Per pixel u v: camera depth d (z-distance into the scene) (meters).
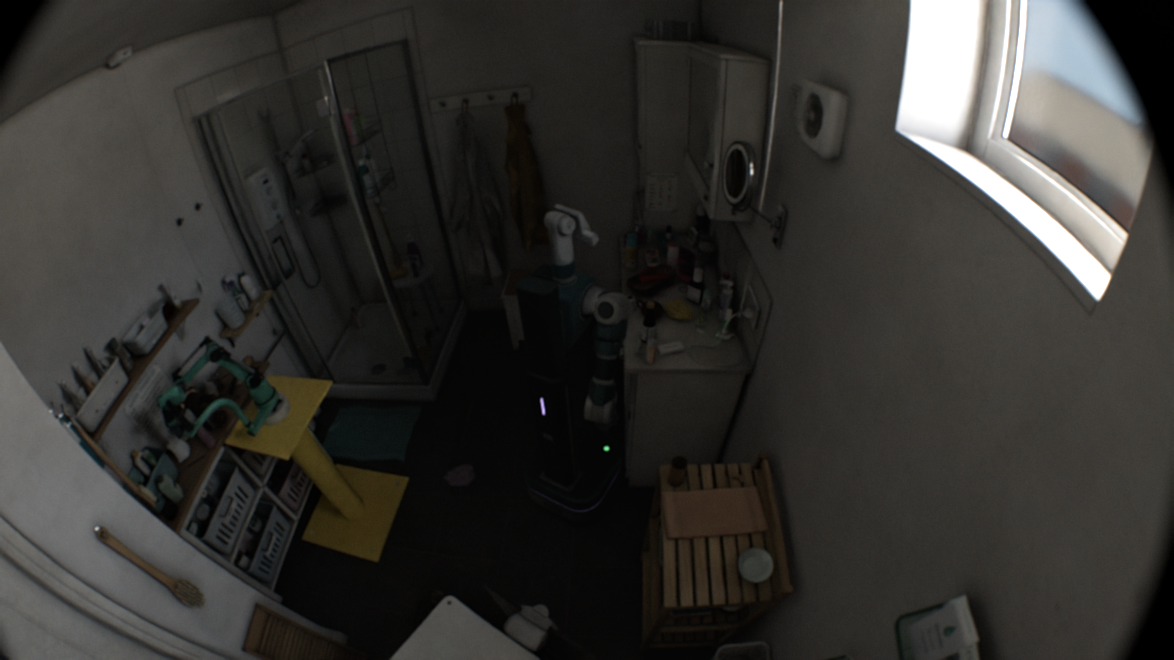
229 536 1.534
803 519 1.008
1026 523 0.293
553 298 1.253
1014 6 0.246
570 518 2.002
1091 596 0.152
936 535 0.478
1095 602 0.143
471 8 1.794
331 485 1.870
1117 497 0.152
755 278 1.441
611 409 1.448
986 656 0.290
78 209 0.869
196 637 0.823
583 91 2.126
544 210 2.630
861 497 0.733
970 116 0.475
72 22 0.294
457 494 2.201
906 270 0.592
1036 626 0.223
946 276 0.483
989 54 0.364
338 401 2.731
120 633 0.585
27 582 0.336
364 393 2.696
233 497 1.546
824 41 0.702
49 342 0.809
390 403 2.688
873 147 0.632
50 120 0.586
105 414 1.008
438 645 0.909
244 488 1.629
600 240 2.808
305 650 1.264
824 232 0.904
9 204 0.511
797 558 1.010
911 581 0.516
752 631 1.258
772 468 1.278
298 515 2.006
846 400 0.830
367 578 1.867
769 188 1.245
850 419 0.808
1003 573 0.312
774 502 1.135
